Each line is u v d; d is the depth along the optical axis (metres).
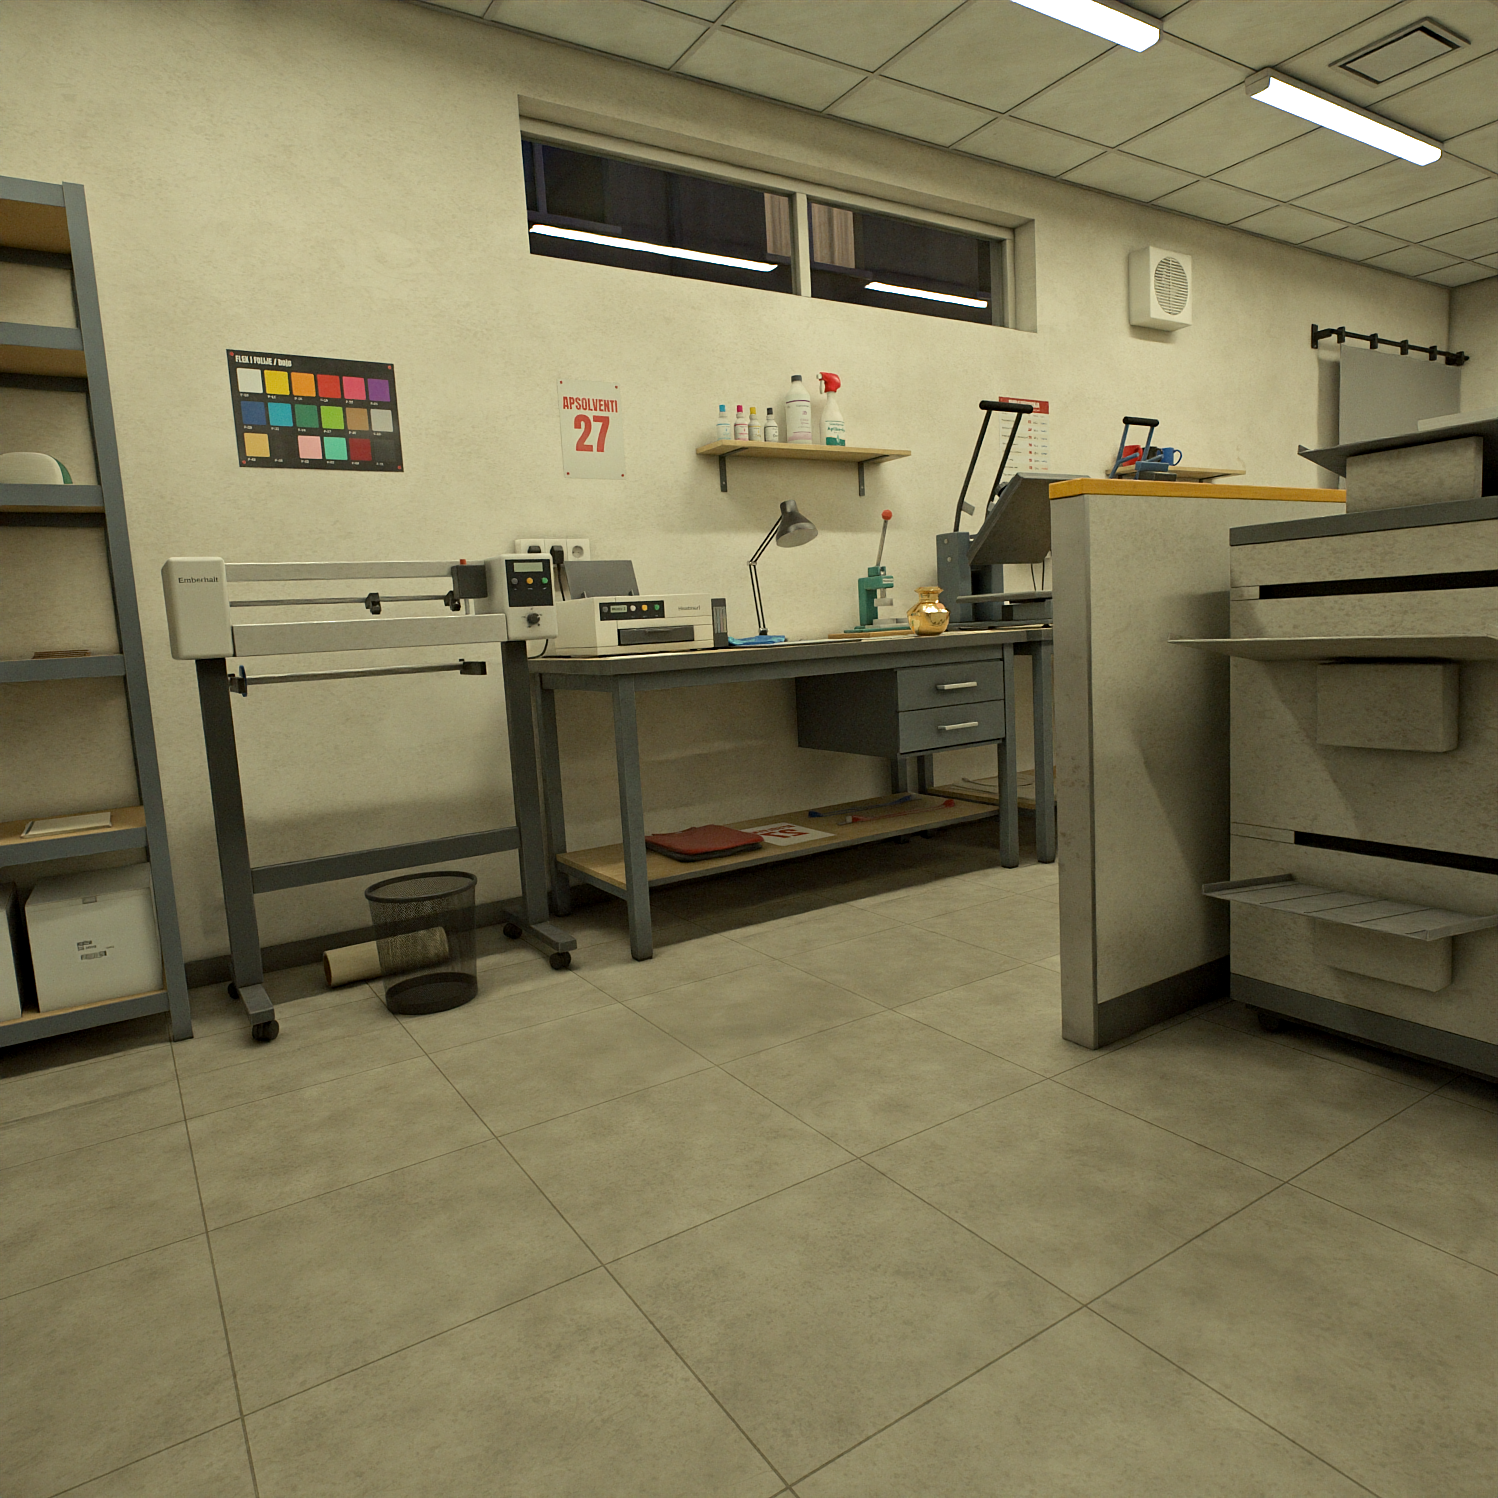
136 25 2.462
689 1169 1.635
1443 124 3.893
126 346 2.496
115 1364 1.257
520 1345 1.250
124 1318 1.344
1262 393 5.094
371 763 2.880
